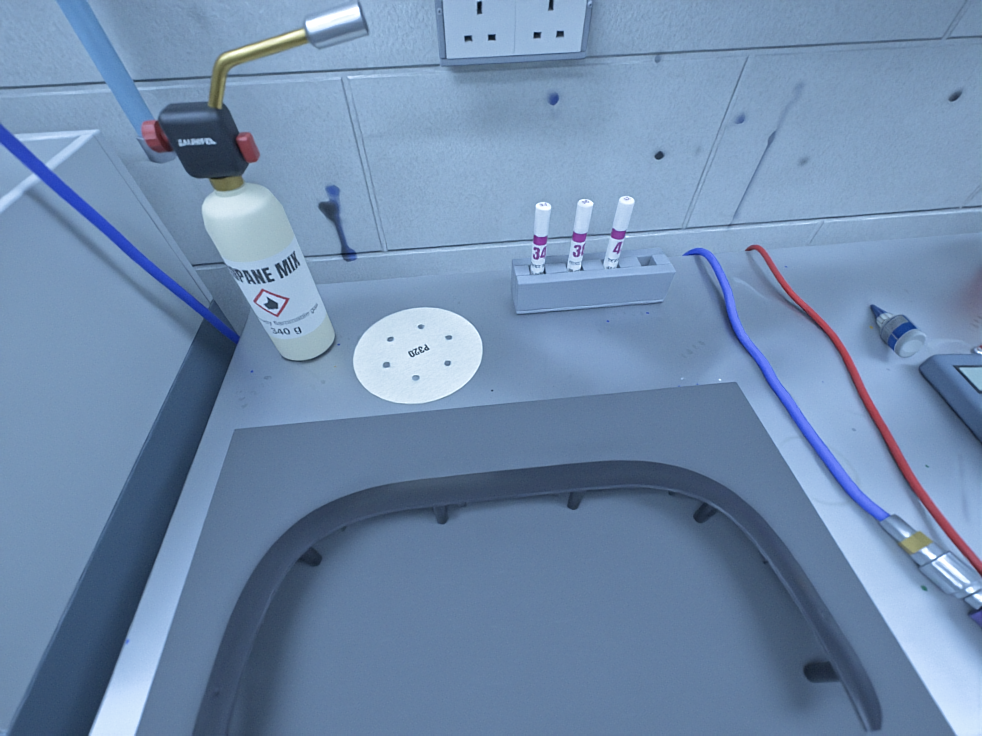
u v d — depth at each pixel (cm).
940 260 57.9
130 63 41.9
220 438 41.8
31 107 43.8
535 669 28.8
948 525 33.9
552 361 47.4
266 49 28.3
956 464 38.5
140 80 43.0
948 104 53.2
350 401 44.4
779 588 31.7
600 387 44.9
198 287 53.0
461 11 38.1
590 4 38.6
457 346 49.0
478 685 28.3
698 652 29.2
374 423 41.8
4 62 40.8
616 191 57.8
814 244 68.5
